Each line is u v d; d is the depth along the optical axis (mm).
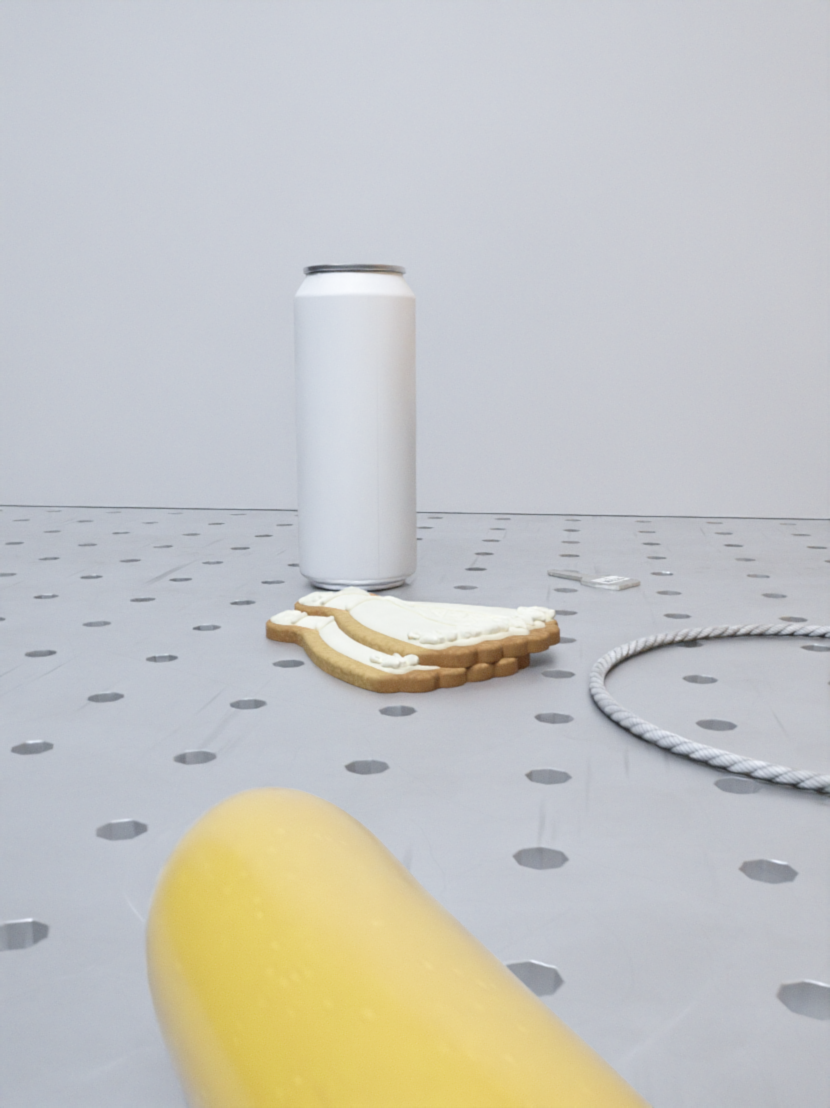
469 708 358
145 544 694
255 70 801
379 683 375
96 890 233
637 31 756
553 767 305
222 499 862
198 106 812
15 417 877
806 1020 185
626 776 298
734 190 764
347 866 139
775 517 798
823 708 356
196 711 356
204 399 850
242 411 847
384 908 129
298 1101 107
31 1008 190
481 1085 100
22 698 370
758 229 766
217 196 821
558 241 789
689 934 214
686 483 804
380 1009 111
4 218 850
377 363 521
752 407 788
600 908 225
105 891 233
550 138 777
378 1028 109
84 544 699
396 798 284
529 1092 99
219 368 844
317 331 521
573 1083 102
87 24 814
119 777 298
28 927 221
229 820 153
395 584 552
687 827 265
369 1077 104
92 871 242
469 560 632
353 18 784
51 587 559
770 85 749
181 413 855
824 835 259
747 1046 178
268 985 121
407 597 531
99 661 417
